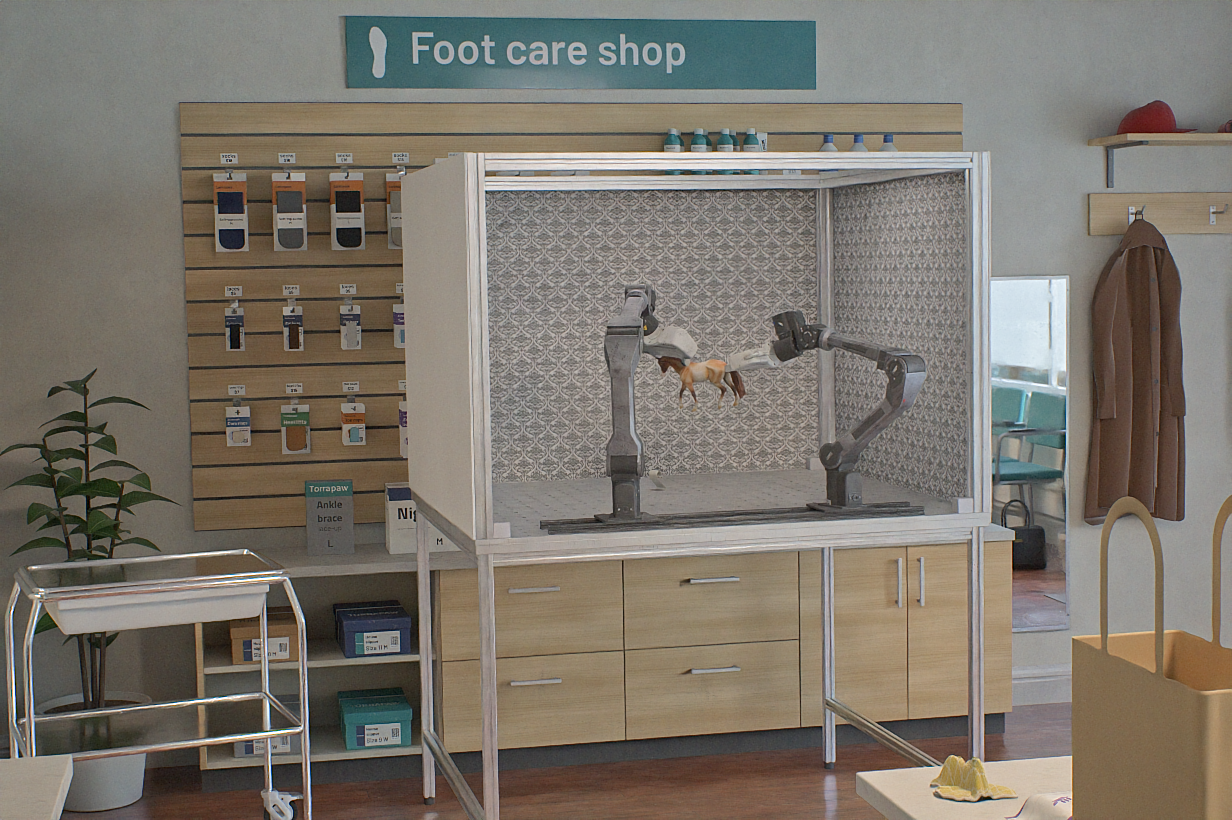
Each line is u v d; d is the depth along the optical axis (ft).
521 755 18.235
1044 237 20.230
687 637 18.309
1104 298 20.093
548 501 15.761
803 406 17.863
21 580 14.759
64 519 17.068
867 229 16.847
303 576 17.402
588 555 13.856
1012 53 20.006
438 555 17.943
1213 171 20.604
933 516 14.466
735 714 18.469
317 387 18.607
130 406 18.296
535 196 17.075
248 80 18.323
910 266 15.924
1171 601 20.855
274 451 18.560
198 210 18.243
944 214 15.205
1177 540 20.819
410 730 17.946
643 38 19.090
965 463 14.981
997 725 19.294
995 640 19.011
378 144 18.571
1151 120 19.628
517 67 18.834
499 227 17.012
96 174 18.078
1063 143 20.202
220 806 17.145
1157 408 20.264
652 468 17.529
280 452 18.573
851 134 19.662
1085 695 6.338
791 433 17.851
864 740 18.991
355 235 18.163
